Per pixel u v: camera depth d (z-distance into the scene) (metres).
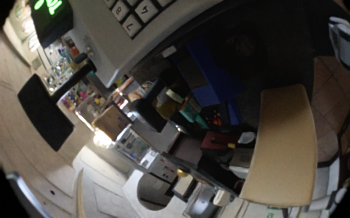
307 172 0.063
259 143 0.157
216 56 0.210
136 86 1.162
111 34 0.112
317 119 0.716
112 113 1.442
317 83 0.563
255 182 0.113
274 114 0.176
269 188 0.092
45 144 1.586
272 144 0.140
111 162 6.101
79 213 0.811
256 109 0.296
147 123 0.297
